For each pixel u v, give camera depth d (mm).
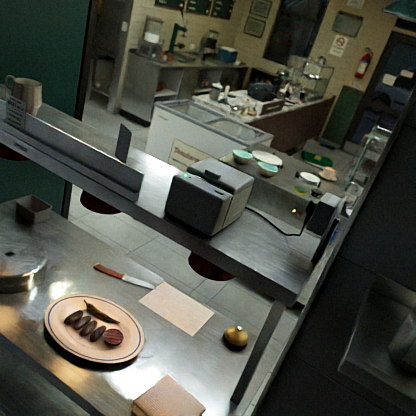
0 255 1426
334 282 942
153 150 4178
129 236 3527
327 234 1032
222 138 3774
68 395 1158
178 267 3335
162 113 4004
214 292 3182
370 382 670
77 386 1154
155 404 1158
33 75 1791
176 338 1411
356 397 998
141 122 6142
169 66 5811
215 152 3849
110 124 5818
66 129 1344
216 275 1100
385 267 877
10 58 1661
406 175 807
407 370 688
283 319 3127
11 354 1583
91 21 1931
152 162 1301
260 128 4801
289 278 938
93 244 1742
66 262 1596
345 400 1015
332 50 7685
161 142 4104
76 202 3770
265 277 920
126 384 1203
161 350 1348
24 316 1315
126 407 1140
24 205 1813
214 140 3818
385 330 778
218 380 1305
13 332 1252
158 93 6072
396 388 653
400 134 792
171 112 3953
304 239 1127
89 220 3573
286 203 2950
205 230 988
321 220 996
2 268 1374
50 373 1170
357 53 7506
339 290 941
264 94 5224
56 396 1485
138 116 6113
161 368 1286
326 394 1036
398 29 7103
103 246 1749
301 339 1026
